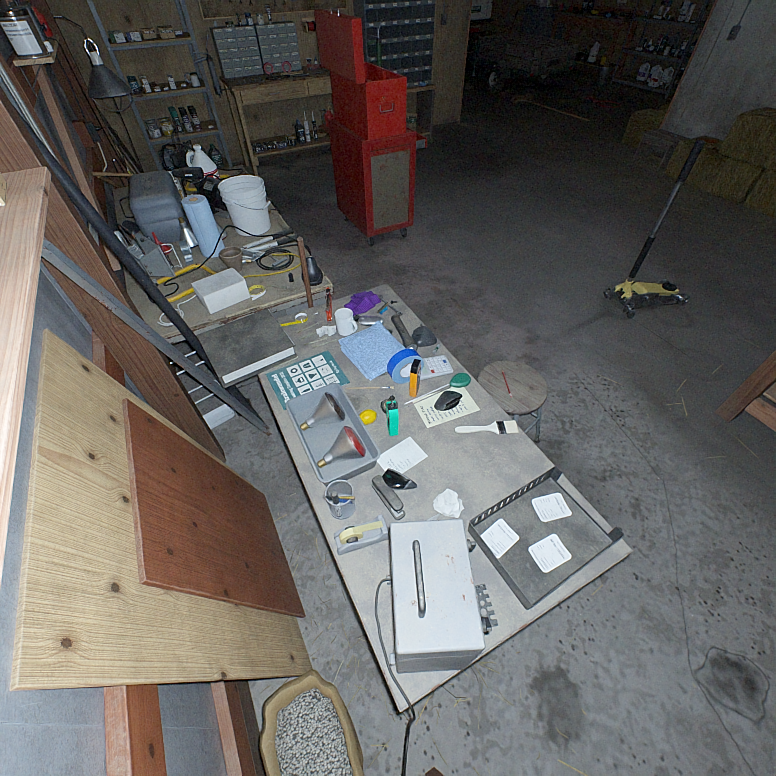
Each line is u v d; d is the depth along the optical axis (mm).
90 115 2734
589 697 1445
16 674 569
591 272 3287
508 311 2957
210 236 2041
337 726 1158
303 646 1541
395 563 791
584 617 1616
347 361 1631
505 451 1333
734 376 2488
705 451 2129
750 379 2071
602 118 6097
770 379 1991
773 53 3786
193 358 2666
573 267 3340
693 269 3295
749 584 1689
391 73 2891
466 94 7169
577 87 7394
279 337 1632
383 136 2962
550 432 2225
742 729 1381
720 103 4265
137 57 3960
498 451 1333
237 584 1259
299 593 1690
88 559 797
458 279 3246
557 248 3550
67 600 705
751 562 1748
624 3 7214
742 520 1875
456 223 3892
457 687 1470
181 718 987
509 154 5127
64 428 938
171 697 980
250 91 4110
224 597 1150
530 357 2627
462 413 1442
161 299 1532
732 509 1911
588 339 2737
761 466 2064
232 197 2093
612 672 1493
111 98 4067
